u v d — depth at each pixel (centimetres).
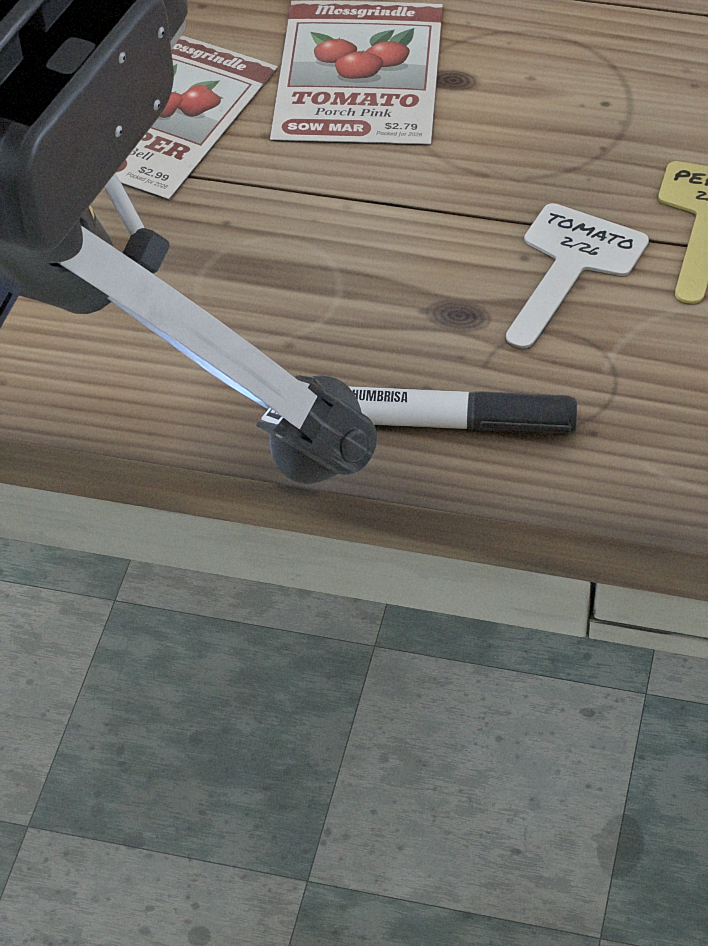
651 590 98.5
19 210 53.1
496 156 112.7
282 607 188.3
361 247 108.8
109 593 189.9
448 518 98.1
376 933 168.0
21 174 52.2
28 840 174.3
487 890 170.1
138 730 180.7
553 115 114.6
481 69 117.2
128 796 176.6
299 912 169.4
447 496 98.3
